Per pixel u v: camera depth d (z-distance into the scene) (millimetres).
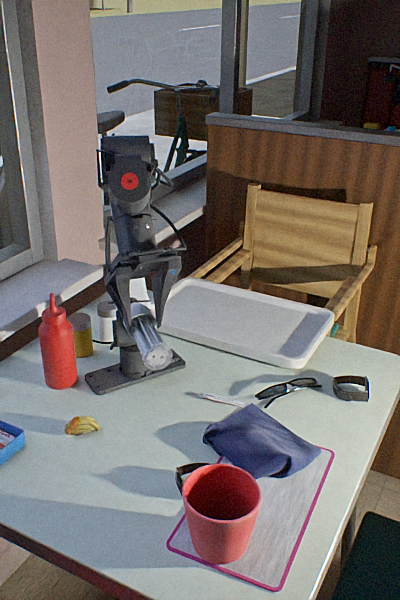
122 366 1219
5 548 1666
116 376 1219
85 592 1651
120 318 1145
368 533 1227
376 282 1791
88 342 1290
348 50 3396
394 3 3197
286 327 1379
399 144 1603
